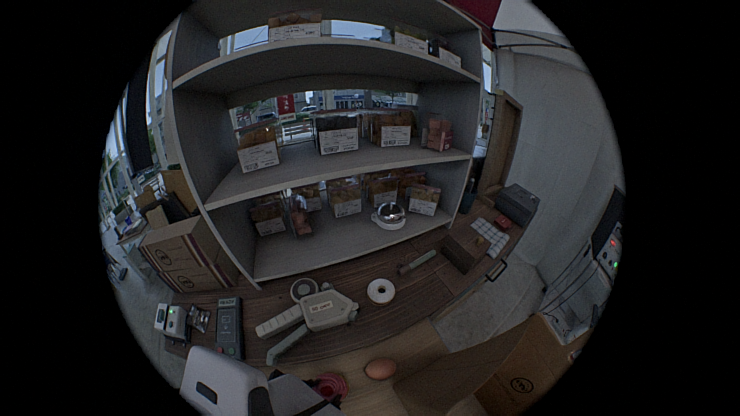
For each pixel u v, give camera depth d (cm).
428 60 18.9
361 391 16.2
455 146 38.9
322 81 33.8
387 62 23.2
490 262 36.0
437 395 6.0
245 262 28.4
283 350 19.2
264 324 22.4
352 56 19.8
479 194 61.9
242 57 10.6
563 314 34.9
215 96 19.9
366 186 54.0
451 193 45.0
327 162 28.1
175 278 20.9
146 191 29.7
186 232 19.5
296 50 14.1
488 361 6.6
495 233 44.4
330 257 36.0
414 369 19.4
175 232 19.0
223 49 185.9
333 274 37.3
